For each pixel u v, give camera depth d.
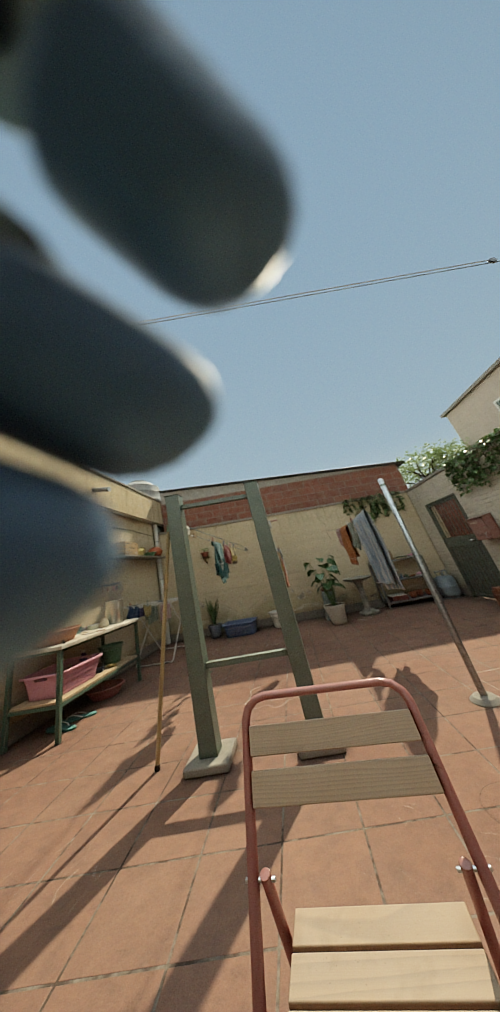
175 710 2.246
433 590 1.912
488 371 6.634
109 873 1.026
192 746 1.721
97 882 1.001
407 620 3.705
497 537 3.429
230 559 3.524
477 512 3.771
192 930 0.818
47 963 0.799
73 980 0.754
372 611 4.382
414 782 0.534
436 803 1.080
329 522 5.439
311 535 5.368
